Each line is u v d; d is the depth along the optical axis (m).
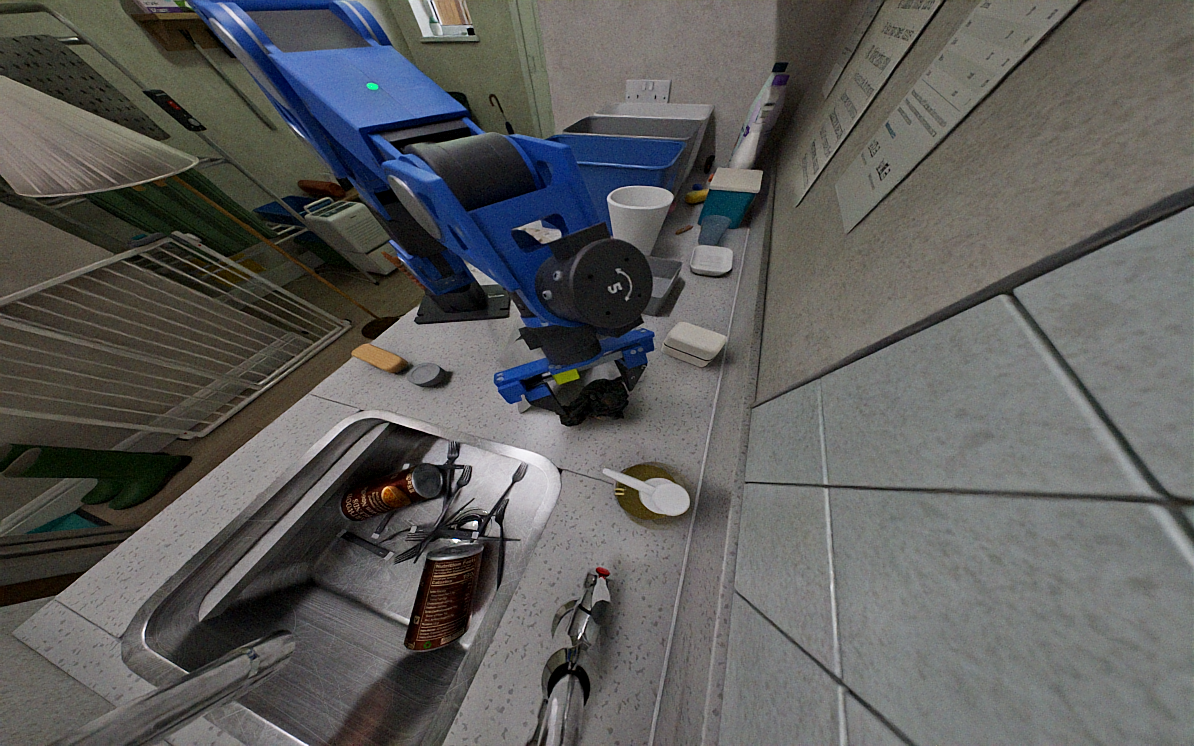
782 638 0.140
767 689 0.137
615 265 0.129
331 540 0.422
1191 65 0.085
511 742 0.210
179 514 0.313
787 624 0.140
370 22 0.151
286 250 1.882
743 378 0.317
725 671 0.174
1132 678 0.056
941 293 0.136
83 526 1.062
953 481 0.096
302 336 1.592
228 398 1.399
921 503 0.103
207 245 1.245
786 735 0.119
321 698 0.247
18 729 0.199
